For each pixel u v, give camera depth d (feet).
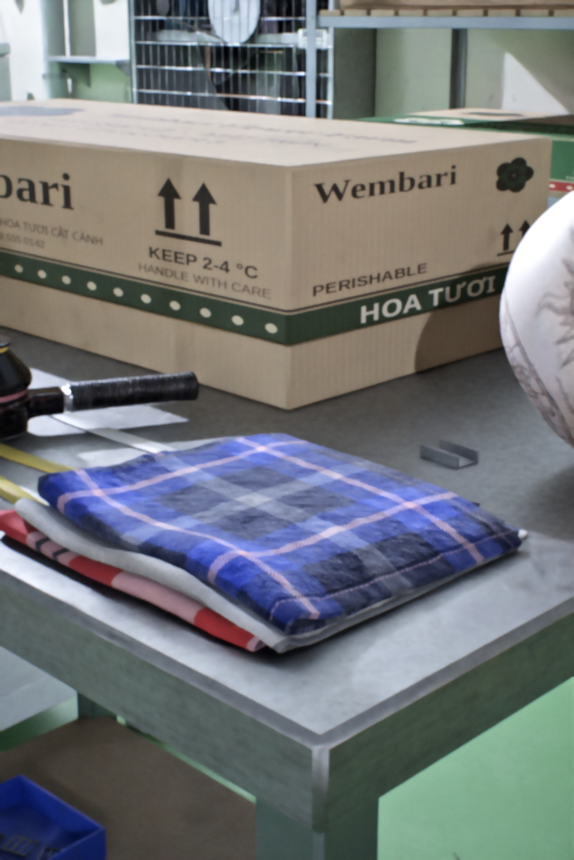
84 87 18.328
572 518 2.061
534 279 2.058
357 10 11.590
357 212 2.600
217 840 4.272
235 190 2.552
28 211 3.077
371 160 2.601
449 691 1.590
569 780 5.636
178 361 2.823
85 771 4.660
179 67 17.062
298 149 2.744
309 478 2.050
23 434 2.469
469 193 2.848
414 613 1.735
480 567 1.879
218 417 2.573
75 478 1.974
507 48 13.241
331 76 14.141
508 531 1.945
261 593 1.647
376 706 1.506
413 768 1.569
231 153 2.666
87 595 1.788
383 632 1.682
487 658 1.639
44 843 4.235
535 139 2.993
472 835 5.259
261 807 1.596
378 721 1.495
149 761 4.723
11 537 1.985
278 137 3.006
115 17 17.516
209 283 2.669
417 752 1.568
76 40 18.224
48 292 3.121
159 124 3.353
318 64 16.007
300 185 2.468
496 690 1.669
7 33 19.361
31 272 3.124
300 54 16.169
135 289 2.849
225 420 2.554
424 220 2.757
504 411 2.613
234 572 1.682
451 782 5.621
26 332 3.228
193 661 1.606
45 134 3.078
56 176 2.966
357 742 1.475
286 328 2.538
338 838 1.557
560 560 1.903
